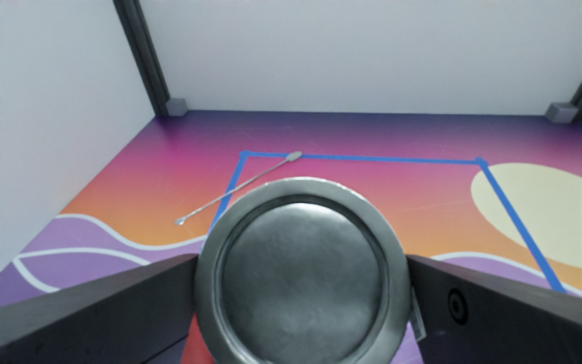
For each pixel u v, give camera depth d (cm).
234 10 65.3
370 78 71.3
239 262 10.1
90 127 59.1
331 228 10.3
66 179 54.2
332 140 67.5
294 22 65.4
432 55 66.4
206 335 9.1
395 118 74.0
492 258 42.0
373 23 63.7
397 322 9.0
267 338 9.2
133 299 6.1
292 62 71.0
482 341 6.1
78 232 49.2
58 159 52.4
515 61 65.2
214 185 57.0
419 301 9.1
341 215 10.4
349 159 61.6
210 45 70.8
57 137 52.0
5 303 39.9
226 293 9.7
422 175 56.7
